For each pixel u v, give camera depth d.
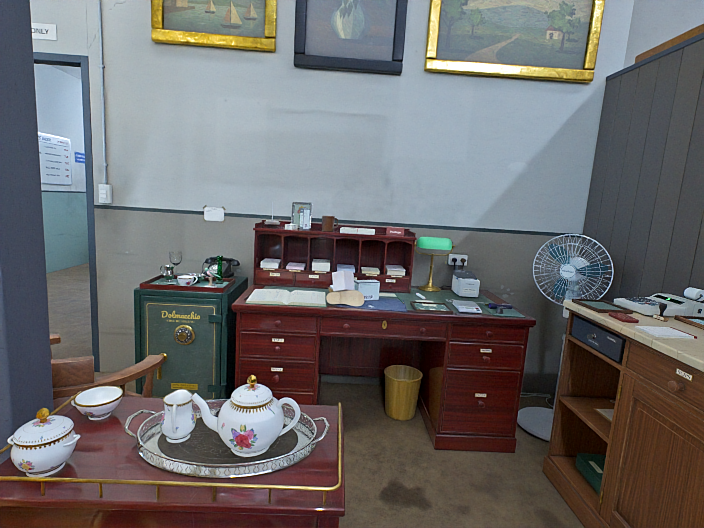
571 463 2.008
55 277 5.687
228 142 2.681
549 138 2.729
